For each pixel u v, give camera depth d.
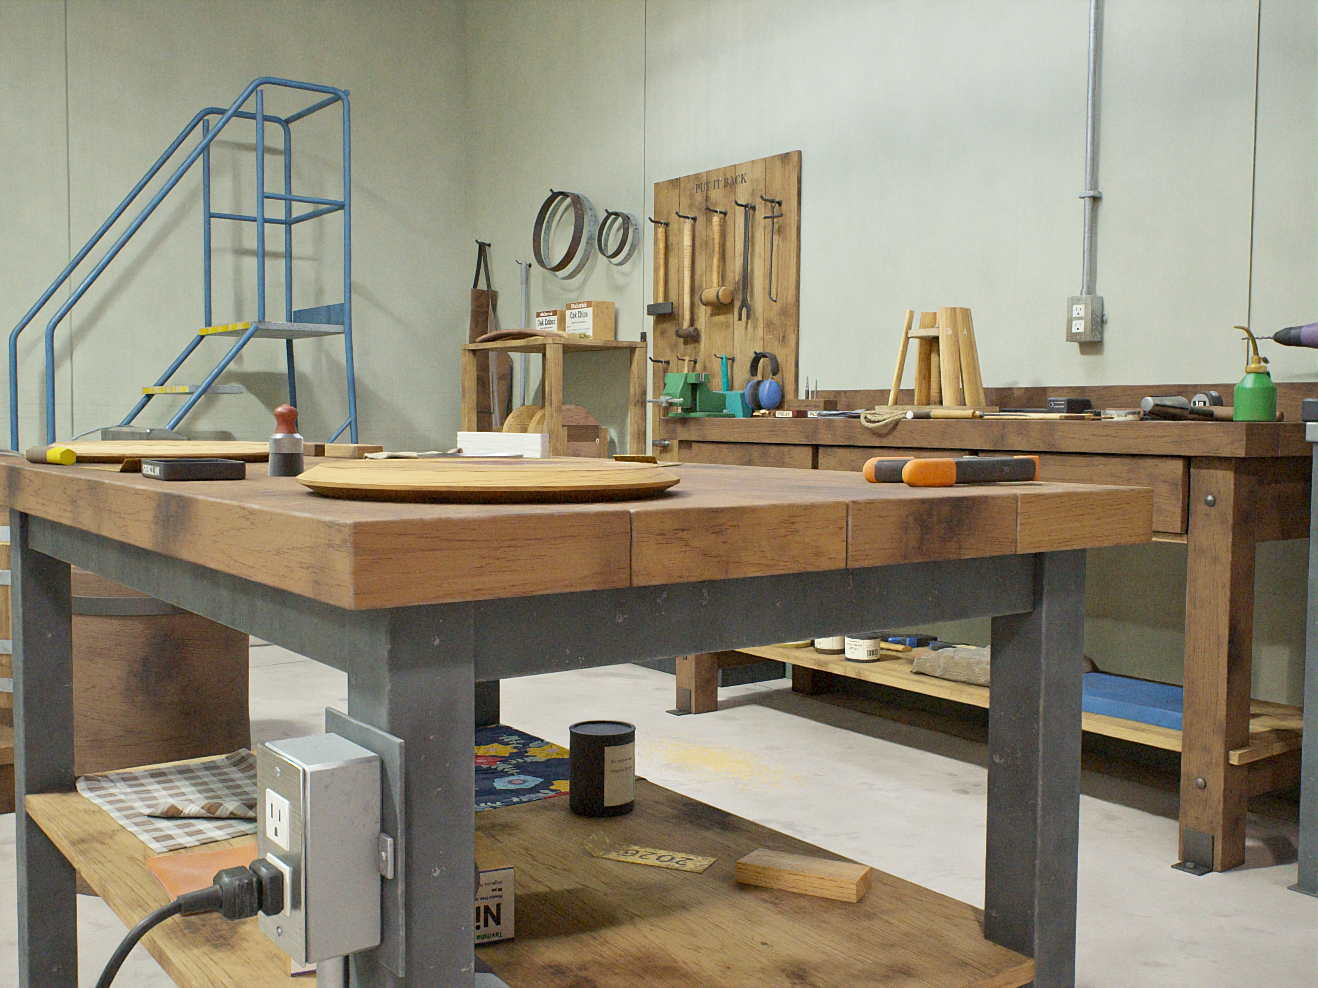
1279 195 2.980
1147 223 3.248
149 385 5.245
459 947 0.820
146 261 5.214
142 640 2.335
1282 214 2.975
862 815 2.860
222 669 2.429
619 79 5.036
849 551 0.950
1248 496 2.501
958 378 3.269
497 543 0.775
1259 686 3.050
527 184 5.599
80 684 2.355
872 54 3.975
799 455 3.393
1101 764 3.303
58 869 1.675
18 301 4.946
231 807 1.545
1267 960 2.106
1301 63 2.931
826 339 4.168
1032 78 3.511
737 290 4.476
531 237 5.585
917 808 2.915
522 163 5.627
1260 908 2.332
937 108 3.777
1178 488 2.536
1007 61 3.575
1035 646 1.161
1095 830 2.769
